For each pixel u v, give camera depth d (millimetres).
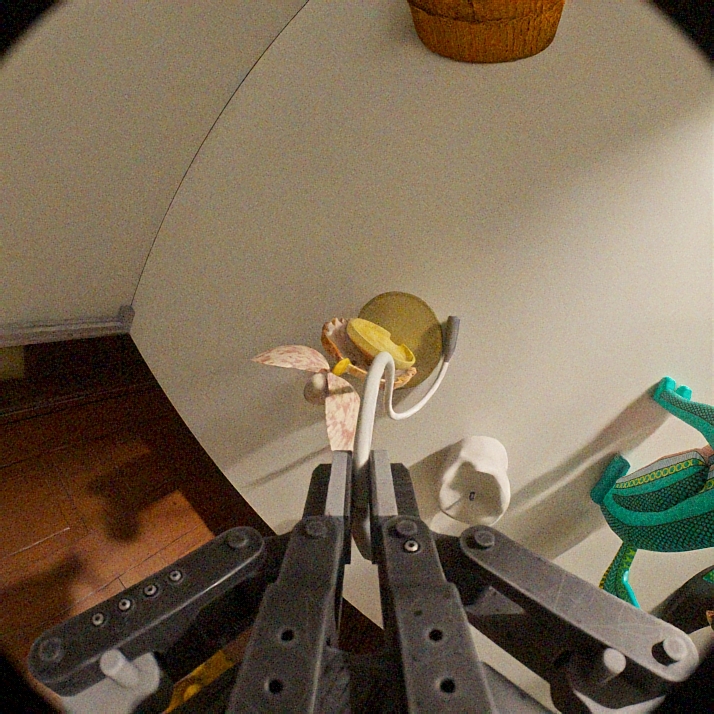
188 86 318
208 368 456
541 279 262
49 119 205
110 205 368
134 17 185
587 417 257
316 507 82
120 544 420
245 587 57
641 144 191
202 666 331
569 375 262
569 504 270
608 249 229
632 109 185
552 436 274
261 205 380
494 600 59
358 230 331
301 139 344
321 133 332
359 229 331
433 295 309
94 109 243
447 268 299
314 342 371
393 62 280
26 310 342
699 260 185
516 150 250
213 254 425
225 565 54
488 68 240
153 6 188
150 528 488
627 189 209
